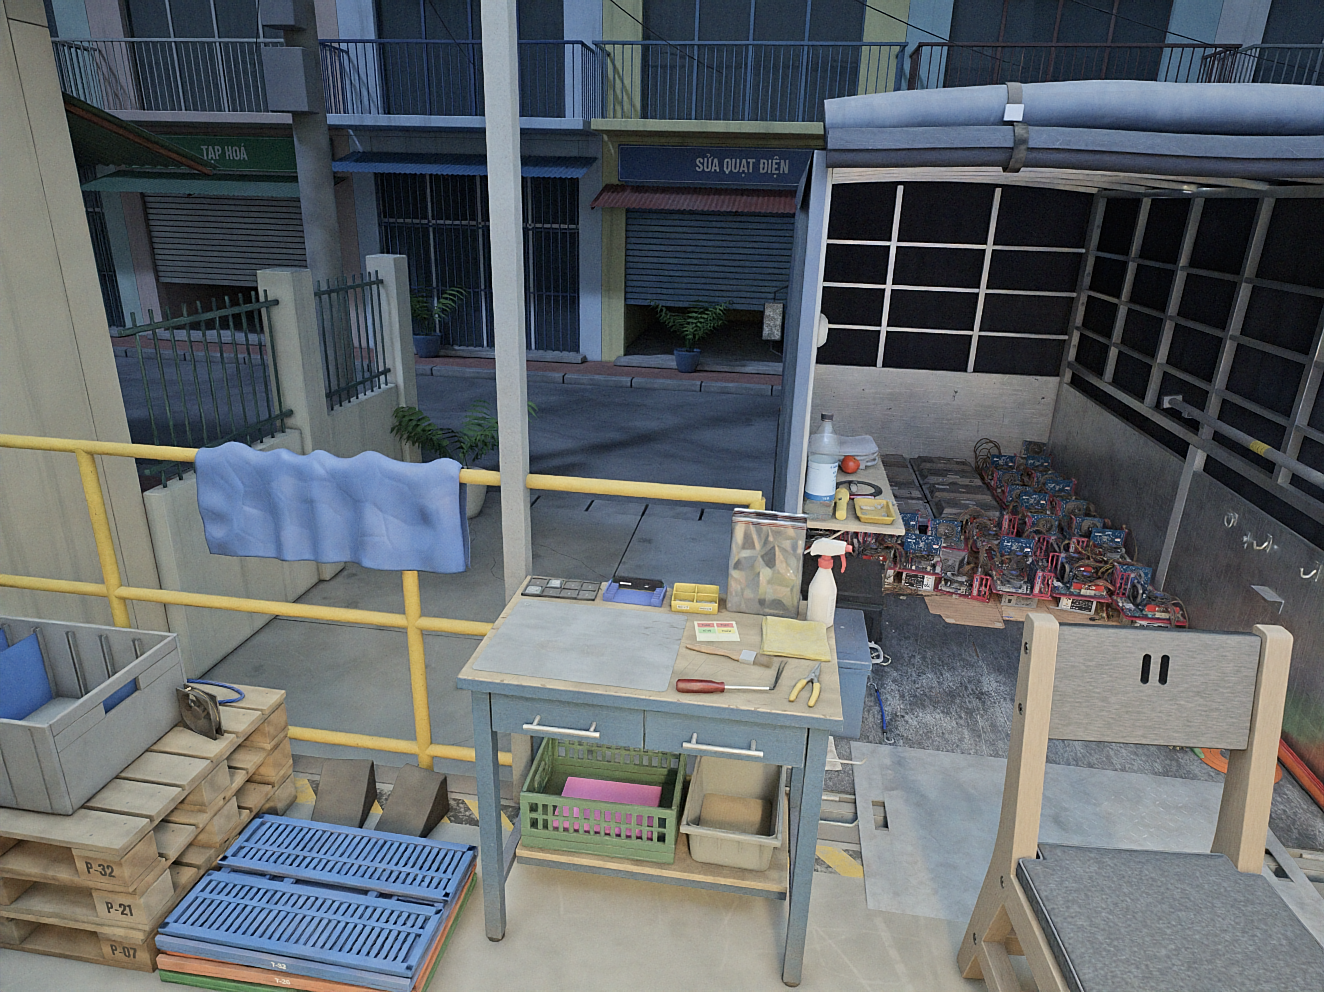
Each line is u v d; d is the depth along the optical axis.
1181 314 3.793
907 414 5.439
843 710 2.745
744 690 1.697
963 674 3.175
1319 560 2.653
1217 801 2.525
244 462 2.204
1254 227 3.171
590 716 1.717
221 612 4.729
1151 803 2.508
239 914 1.897
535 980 1.893
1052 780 2.596
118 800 1.862
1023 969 1.956
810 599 1.943
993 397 5.321
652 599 2.025
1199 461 3.478
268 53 5.868
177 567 4.346
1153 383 3.937
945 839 2.342
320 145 6.240
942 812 2.445
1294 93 1.788
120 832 1.771
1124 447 4.190
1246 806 1.634
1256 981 1.381
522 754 2.373
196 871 2.011
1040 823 2.413
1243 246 3.336
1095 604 3.642
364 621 2.332
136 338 4.023
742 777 2.215
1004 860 1.709
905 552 4.001
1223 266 3.497
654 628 1.926
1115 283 4.606
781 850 2.059
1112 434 4.351
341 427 5.885
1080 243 4.995
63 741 1.769
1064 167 1.817
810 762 1.684
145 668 1.991
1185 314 3.759
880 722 2.868
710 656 1.819
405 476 2.147
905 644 3.378
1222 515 3.239
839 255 5.237
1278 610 2.837
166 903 1.890
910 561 3.833
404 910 1.900
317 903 1.915
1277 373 3.036
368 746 2.481
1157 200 4.137
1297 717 2.702
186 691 2.061
